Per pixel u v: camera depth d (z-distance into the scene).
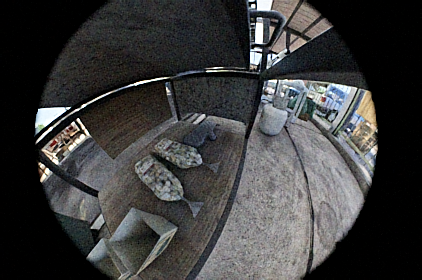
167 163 0.370
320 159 0.435
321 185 0.257
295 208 0.244
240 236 0.223
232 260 0.128
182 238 0.139
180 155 0.344
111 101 0.229
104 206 0.144
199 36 0.060
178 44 0.075
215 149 0.434
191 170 0.342
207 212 0.210
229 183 0.288
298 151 0.589
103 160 0.564
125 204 0.189
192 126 0.627
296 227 0.156
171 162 0.369
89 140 0.950
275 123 0.659
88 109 0.131
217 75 0.358
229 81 0.362
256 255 0.123
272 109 0.635
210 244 0.133
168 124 1.103
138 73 0.171
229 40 0.068
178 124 0.665
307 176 0.369
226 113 0.492
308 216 0.164
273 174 0.468
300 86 0.558
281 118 0.602
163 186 0.236
